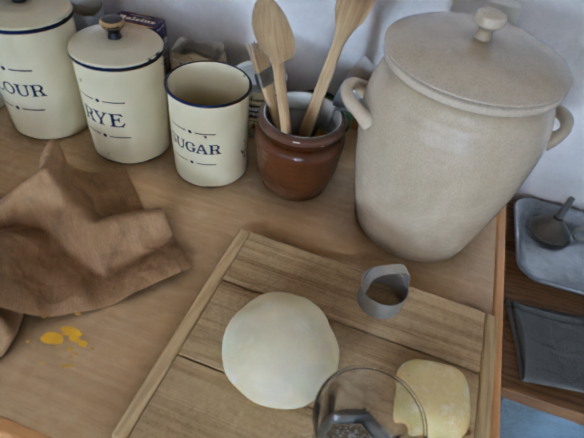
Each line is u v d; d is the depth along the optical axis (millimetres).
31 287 504
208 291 527
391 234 583
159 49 610
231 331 443
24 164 664
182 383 453
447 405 433
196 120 587
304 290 540
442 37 472
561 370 584
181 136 616
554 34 627
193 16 776
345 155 748
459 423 428
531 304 659
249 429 430
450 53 452
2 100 741
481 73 436
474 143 453
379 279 554
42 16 601
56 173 559
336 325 513
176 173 682
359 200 610
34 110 665
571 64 645
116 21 584
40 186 547
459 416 429
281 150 597
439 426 428
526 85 435
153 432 420
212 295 526
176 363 466
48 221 558
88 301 519
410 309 537
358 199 613
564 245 734
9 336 472
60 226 547
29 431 429
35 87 641
